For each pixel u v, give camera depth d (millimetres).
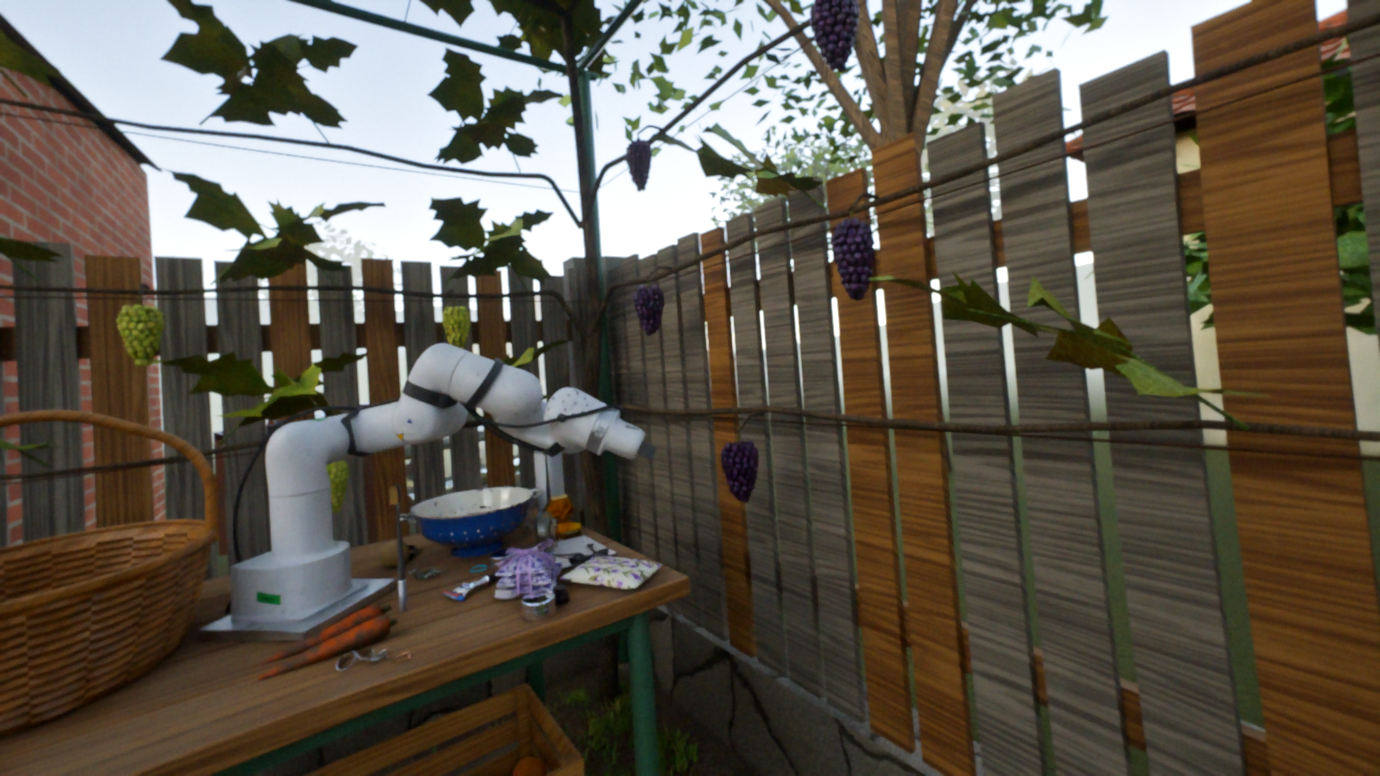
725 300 1482
